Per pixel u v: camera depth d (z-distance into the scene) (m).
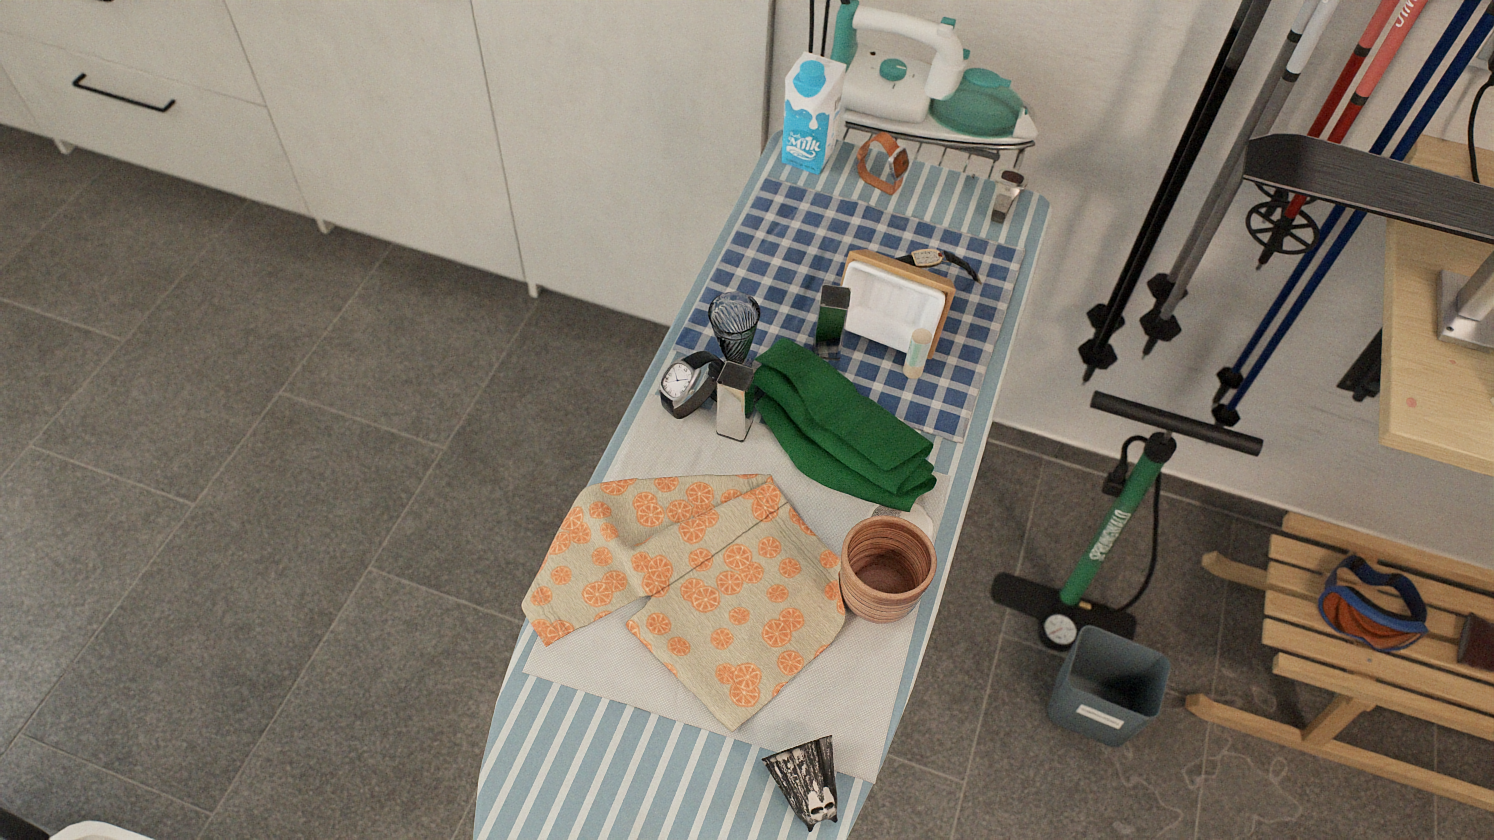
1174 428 1.526
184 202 2.539
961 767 1.849
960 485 1.165
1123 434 2.095
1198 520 2.140
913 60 1.494
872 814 1.800
